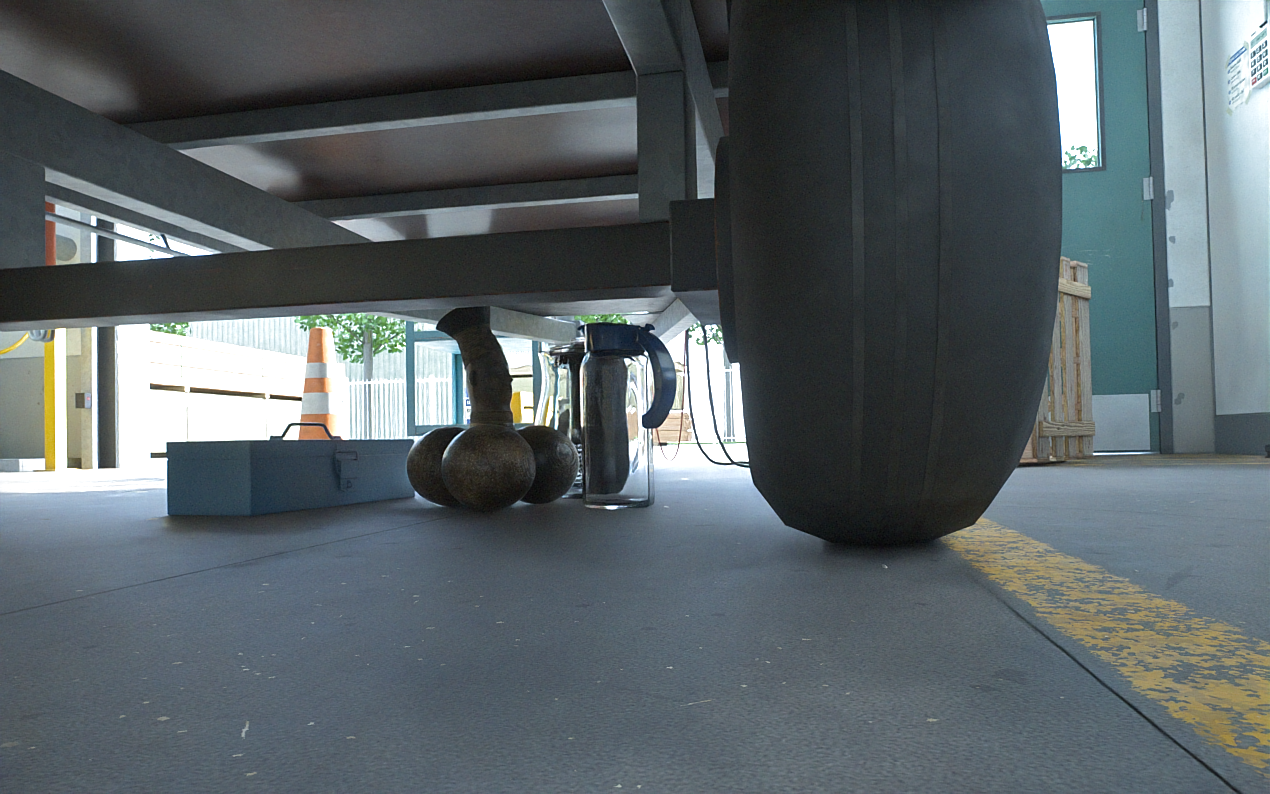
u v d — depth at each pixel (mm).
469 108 1207
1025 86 442
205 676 314
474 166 1560
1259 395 2880
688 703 274
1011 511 937
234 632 389
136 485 2054
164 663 334
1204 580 479
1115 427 3256
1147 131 3251
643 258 861
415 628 393
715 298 717
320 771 220
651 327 1088
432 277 903
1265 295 2826
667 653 339
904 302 454
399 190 1696
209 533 851
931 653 330
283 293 936
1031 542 659
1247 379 2955
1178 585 465
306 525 922
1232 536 676
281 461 1114
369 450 1296
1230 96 3014
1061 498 1112
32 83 1165
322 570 583
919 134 436
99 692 295
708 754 228
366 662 332
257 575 564
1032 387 498
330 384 2411
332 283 925
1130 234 3257
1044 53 468
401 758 229
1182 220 3223
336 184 1648
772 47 474
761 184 473
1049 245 463
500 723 257
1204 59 3201
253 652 351
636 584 505
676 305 2211
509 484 1045
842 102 446
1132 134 3261
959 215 437
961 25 441
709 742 238
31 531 902
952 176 436
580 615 417
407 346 3045
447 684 300
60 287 992
